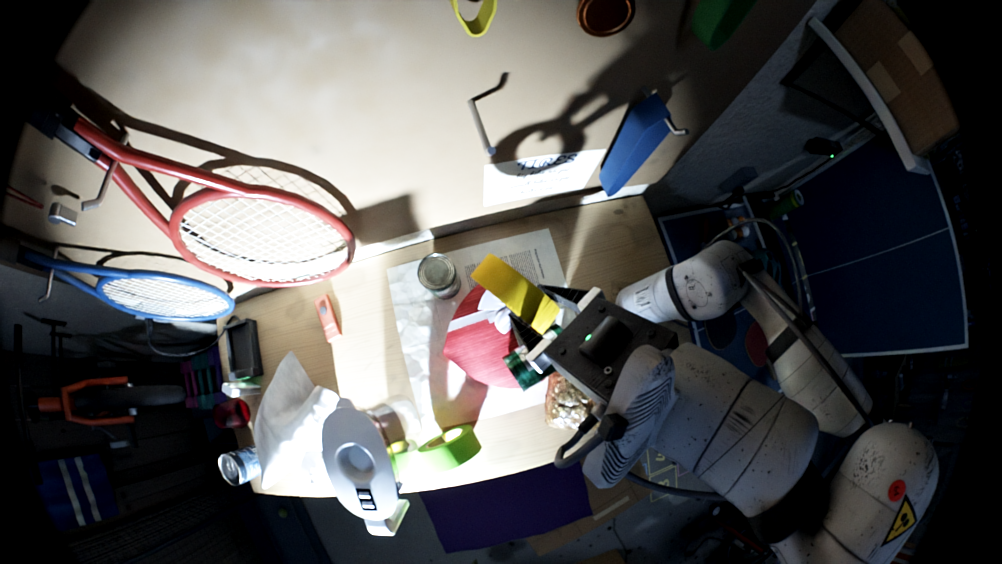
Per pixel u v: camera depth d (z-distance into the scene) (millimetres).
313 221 396
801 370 202
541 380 471
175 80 95
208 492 896
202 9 63
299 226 393
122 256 209
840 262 584
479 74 232
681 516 1290
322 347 614
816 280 726
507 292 301
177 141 146
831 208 576
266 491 537
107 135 67
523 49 210
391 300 634
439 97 251
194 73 103
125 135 92
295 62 152
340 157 289
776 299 244
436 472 467
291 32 124
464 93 254
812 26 108
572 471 1368
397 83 217
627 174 413
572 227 665
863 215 431
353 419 351
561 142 378
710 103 303
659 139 315
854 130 337
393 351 615
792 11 101
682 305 382
